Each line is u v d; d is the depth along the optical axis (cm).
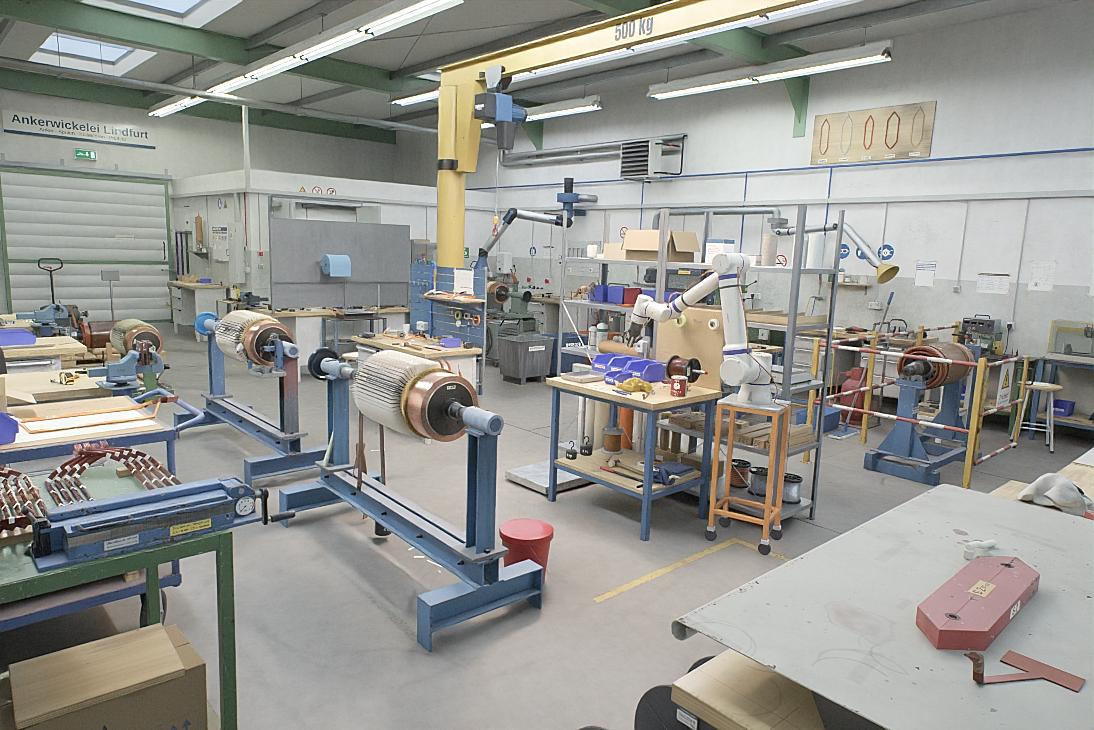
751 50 822.1
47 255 1237.5
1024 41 732.5
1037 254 737.1
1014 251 751.5
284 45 945.3
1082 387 718.4
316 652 301.6
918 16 752.1
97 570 176.1
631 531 440.6
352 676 285.9
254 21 846.2
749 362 397.9
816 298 908.1
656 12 506.5
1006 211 754.1
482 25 825.3
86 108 1251.4
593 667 297.2
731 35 793.6
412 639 313.4
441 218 702.1
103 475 237.9
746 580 380.8
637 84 1091.4
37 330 645.8
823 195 897.5
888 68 829.8
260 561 383.8
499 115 634.5
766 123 947.6
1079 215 709.6
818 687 90.9
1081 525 151.0
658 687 217.8
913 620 108.6
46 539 175.5
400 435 640.1
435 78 1175.9
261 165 1457.2
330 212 1567.5
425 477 528.2
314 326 863.5
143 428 294.6
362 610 336.4
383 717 262.2
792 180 926.5
